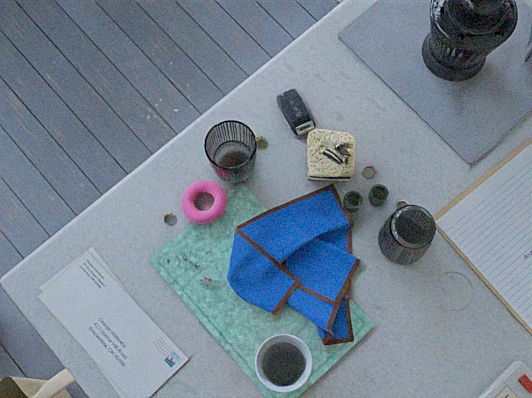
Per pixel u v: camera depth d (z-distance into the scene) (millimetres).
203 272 1128
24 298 1125
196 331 1107
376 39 1239
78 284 1127
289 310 1110
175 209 1163
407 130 1196
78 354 1100
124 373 1088
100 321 1110
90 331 1106
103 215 1161
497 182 1165
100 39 2078
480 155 1177
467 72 1196
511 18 1084
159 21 2092
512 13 1087
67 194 1948
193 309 1113
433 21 1094
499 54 1228
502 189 1161
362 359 1092
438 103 1204
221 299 1116
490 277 1121
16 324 1851
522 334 1100
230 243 1141
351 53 1237
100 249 1145
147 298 1122
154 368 1089
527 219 1147
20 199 1945
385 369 1088
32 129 2002
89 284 1127
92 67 2054
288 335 990
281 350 1086
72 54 2066
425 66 1223
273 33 2077
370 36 1241
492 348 1094
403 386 1080
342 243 1141
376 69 1223
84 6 2109
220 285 1123
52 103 2024
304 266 1126
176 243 1142
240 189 1166
